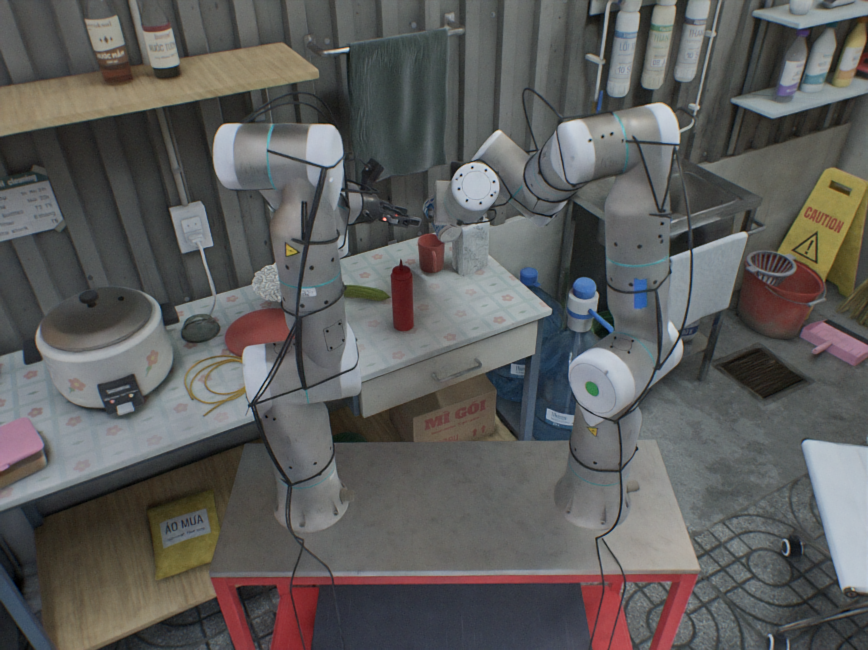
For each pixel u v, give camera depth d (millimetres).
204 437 1582
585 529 1438
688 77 2289
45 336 1537
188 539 2020
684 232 2294
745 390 2809
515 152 1466
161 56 1485
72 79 1530
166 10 1595
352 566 1380
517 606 1820
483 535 1431
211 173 1843
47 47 1525
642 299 1195
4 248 1706
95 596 1918
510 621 1788
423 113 1905
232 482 2225
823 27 2673
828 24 2490
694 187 2513
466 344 1830
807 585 2128
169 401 1652
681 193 2566
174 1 1584
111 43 1443
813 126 2978
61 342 1515
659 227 1139
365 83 1780
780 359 2955
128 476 2231
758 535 2271
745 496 2395
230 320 1898
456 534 1434
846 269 3210
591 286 2075
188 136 1770
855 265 3155
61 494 2146
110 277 1872
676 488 2427
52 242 1752
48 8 1488
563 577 1382
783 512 2340
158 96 1437
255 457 1608
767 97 2591
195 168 1822
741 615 2056
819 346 2925
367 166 1597
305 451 1325
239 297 1983
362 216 1626
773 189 3050
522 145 2291
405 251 2163
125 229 1799
